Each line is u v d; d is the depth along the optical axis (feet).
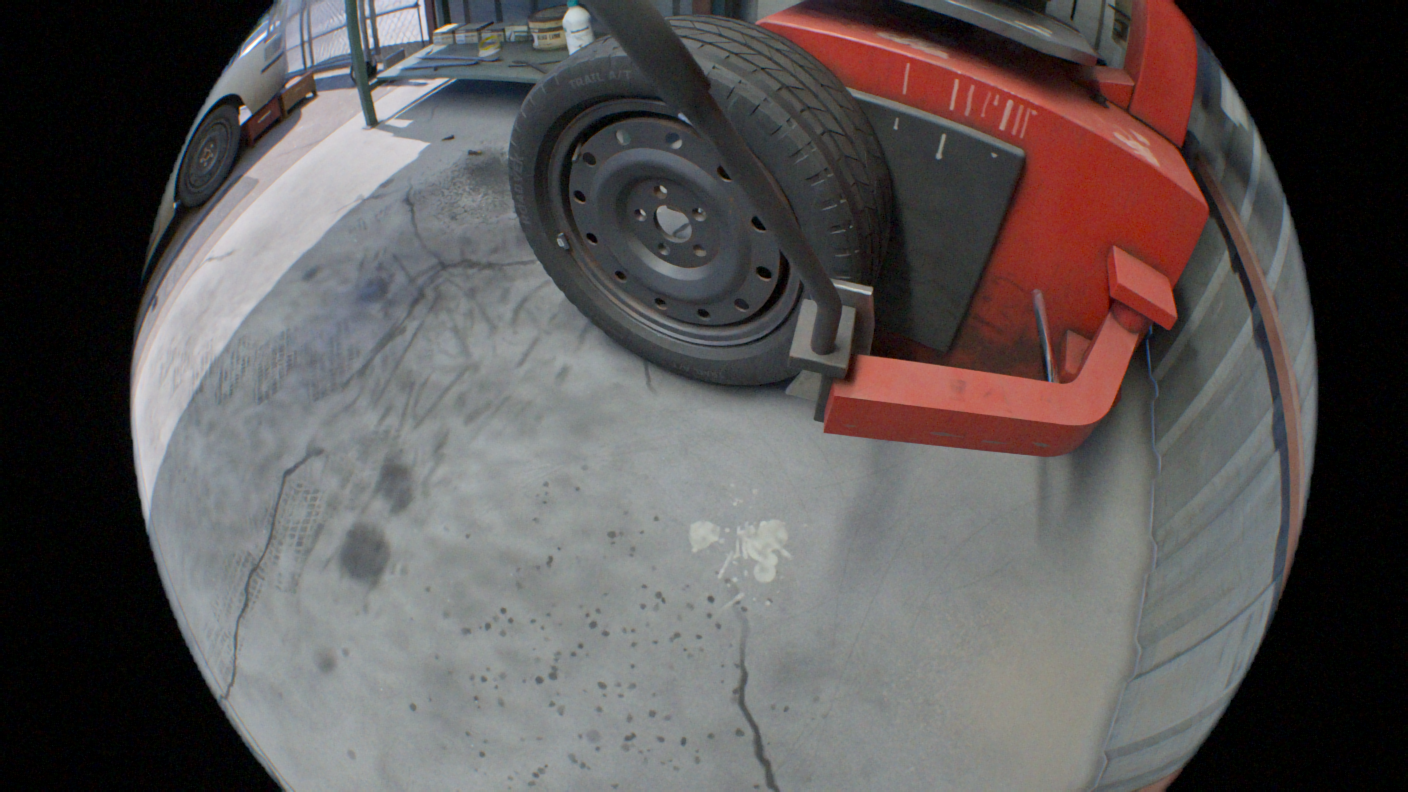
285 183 5.323
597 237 2.982
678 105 1.120
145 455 2.673
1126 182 1.937
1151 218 1.969
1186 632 1.889
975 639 2.507
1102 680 2.262
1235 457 1.985
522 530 2.832
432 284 3.953
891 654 2.485
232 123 5.363
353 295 3.901
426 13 6.267
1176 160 1.926
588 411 3.298
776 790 2.078
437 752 2.042
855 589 2.696
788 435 3.238
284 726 1.830
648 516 2.917
